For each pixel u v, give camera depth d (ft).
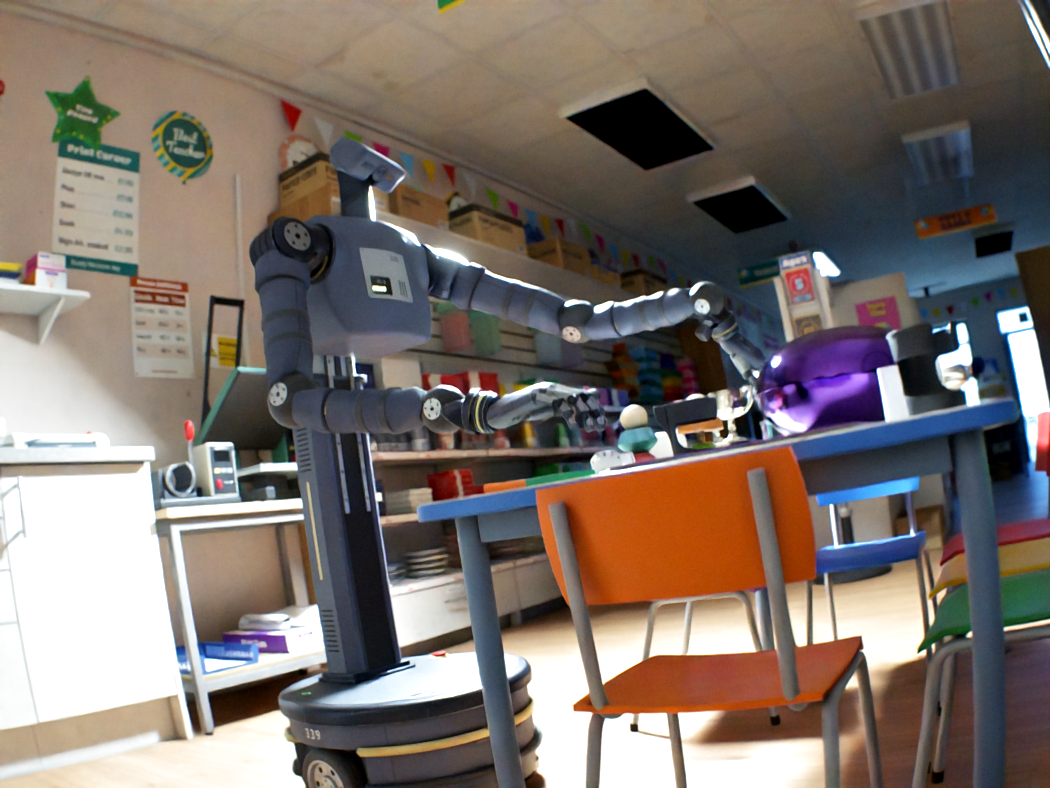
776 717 5.398
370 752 4.425
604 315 5.657
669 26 12.458
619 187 20.023
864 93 15.331
